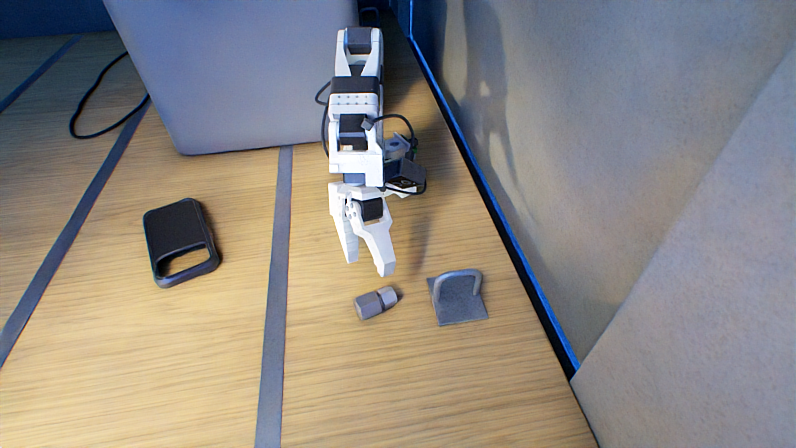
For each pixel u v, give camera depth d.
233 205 0.627
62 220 0.611
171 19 0.560
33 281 0.527
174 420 0.400
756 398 0.219
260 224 0.596
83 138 0.770
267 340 0.459
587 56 0.400
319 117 0.701
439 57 0.971
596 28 0.380
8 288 0.521
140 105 0.846
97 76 0.971
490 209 0.696
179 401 0.413
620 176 0.374
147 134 0.780
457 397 0.410
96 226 0.600
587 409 0.396
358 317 0.480
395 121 0.795
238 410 0.406
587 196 0.431
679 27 0.289
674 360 0.275
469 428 0.389
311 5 0.577
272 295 0.503
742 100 0.250
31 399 0.418
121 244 0.573
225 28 0.579
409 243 0.563
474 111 0.764
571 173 0.457
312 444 0.382
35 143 0.766
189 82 0.624
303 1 0.572
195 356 0.448
